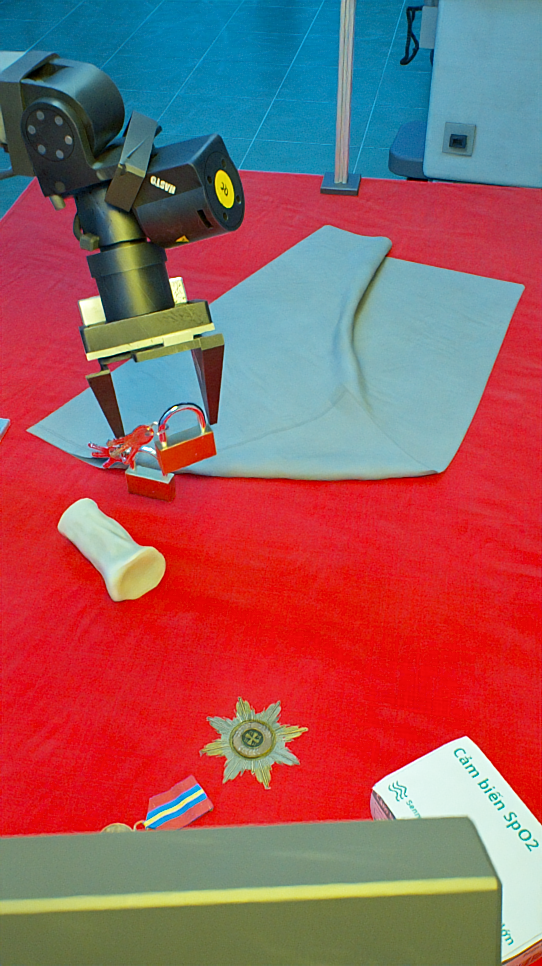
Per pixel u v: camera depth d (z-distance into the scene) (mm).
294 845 196
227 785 753
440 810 687
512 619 874
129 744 781
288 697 813
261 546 946
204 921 181
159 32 4420
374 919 182
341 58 1393
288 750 774
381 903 181
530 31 2293
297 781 755
